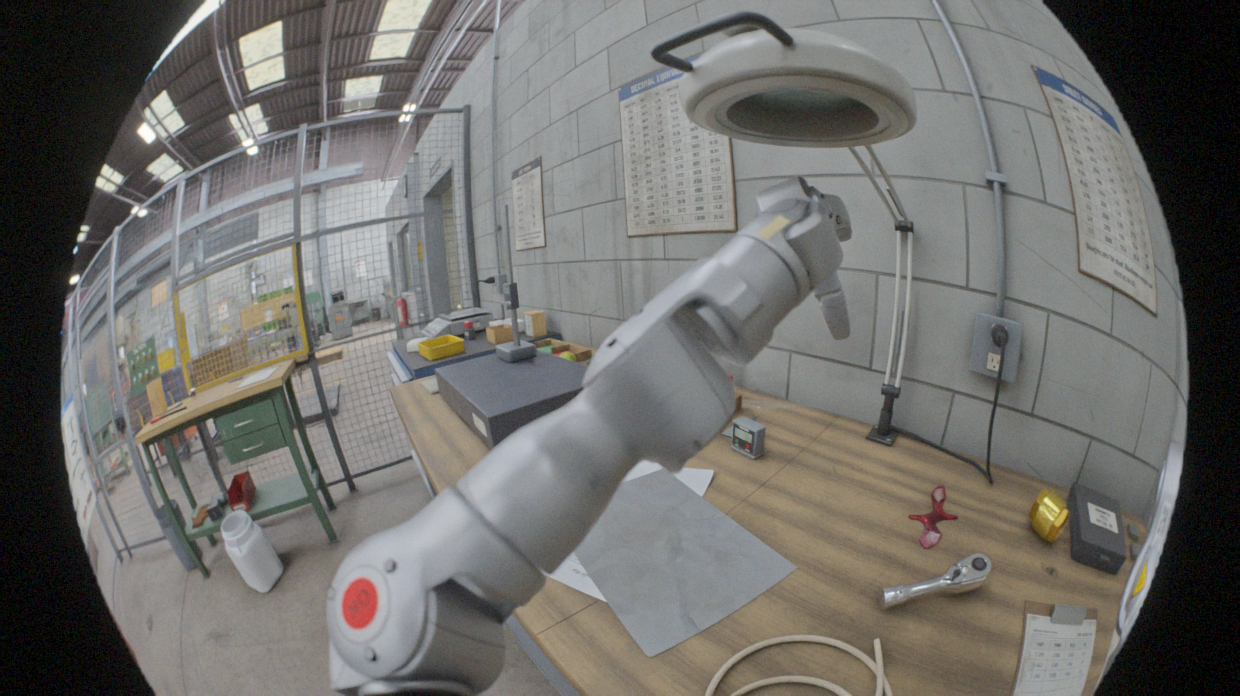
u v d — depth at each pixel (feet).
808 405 2.773
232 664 1.577
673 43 0.526
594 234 4.274
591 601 1.250
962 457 1.703
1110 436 0.635
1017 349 1.269
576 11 3.286
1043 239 0.996
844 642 0.904
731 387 0.645
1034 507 0.940
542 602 1.242
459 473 2.121
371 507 6.175
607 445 0.625
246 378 4.273
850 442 2.161
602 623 1.149
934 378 1.916
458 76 25.589
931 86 1.214
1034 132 0.699
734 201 2.771
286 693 1.835
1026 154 0.857
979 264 1.470
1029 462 1.333
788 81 0.549
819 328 2.549
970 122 1.121
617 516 1.725
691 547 1.493
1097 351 0.752
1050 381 1.159
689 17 2.320
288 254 27.663
